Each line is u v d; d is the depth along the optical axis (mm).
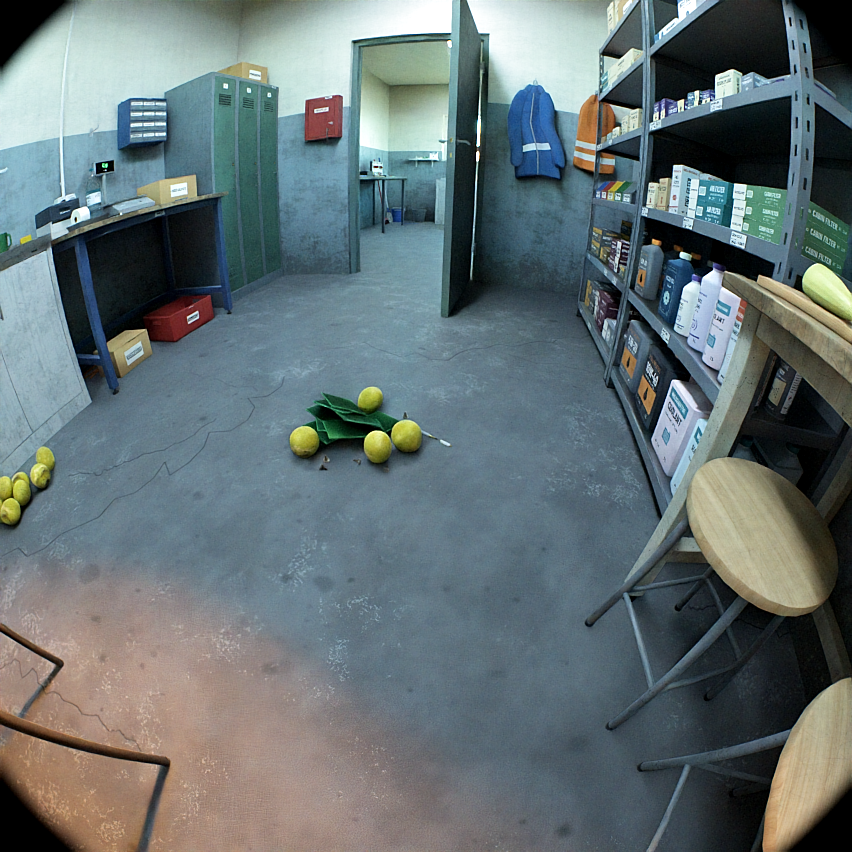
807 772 119
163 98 1643
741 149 840
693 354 892
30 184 976
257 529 968
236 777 442
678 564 879
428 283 2984
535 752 529
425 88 5705
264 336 2061
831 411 633
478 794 465
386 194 7092
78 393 1373
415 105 5949
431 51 3837
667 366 1103
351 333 2081
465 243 2576
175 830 303
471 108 2008
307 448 1180
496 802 449
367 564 906
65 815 201
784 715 441
